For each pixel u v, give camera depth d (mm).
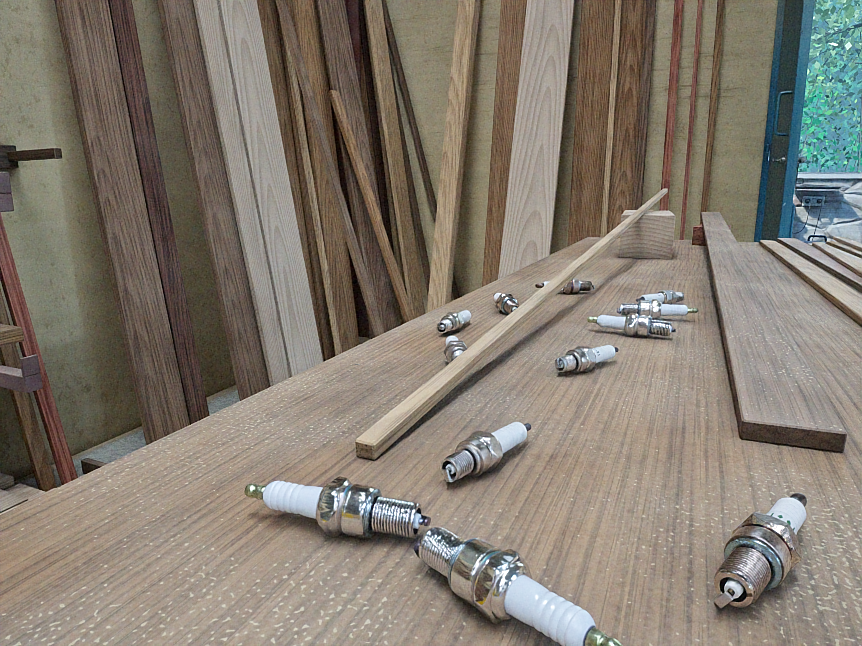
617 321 541
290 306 2578
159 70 2277
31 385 1339
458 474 263
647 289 790
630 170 2938
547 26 2864
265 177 2485
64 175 1964
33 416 1748
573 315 631
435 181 3566
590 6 2930
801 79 2012
